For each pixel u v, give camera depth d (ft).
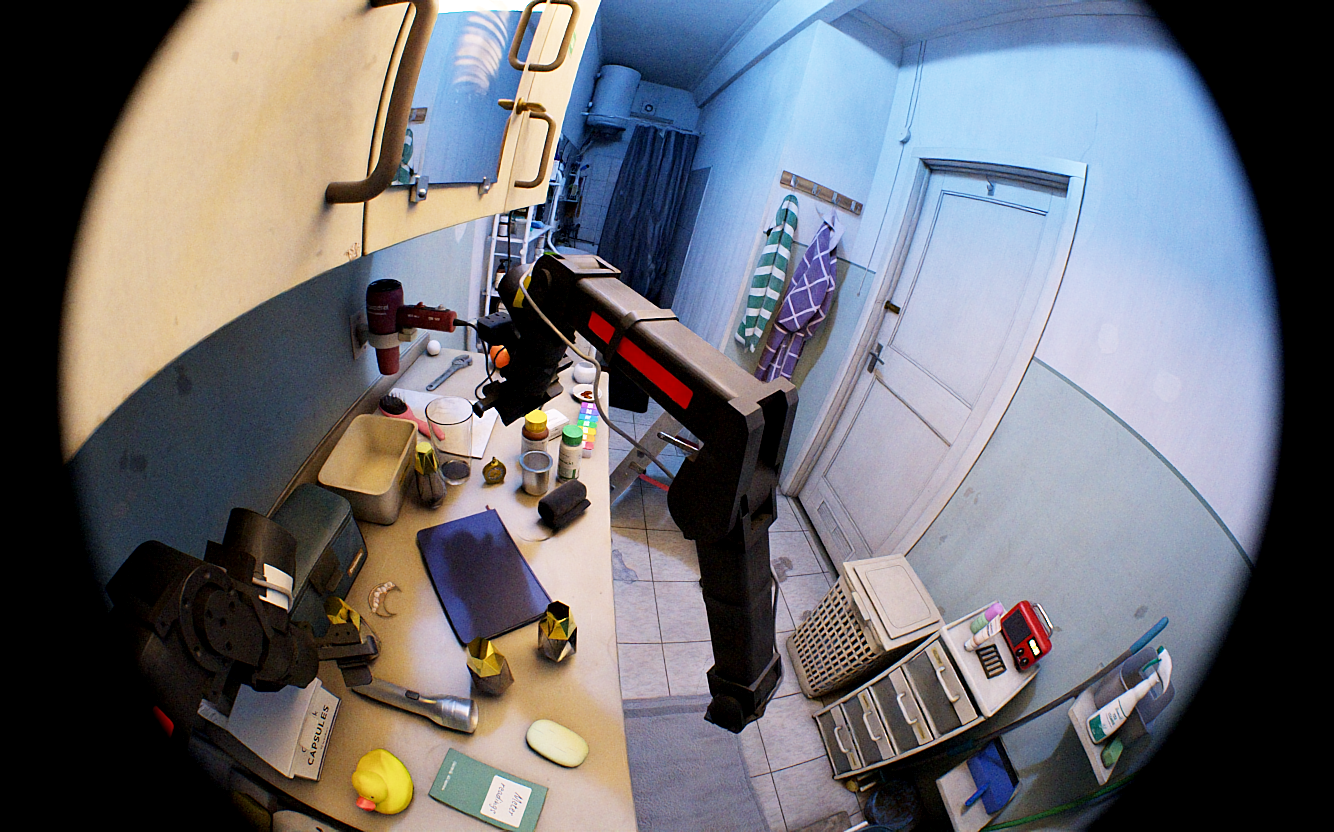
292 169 0.248
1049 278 2.453
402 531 1.588
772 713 3.269
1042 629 1.665
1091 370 1.988
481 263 4.734
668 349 0.917
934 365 4.473
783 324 6.293
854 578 3.390
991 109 2.821
